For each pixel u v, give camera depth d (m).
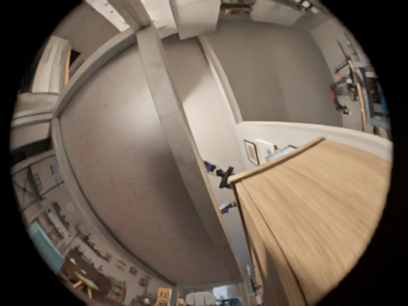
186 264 0.335
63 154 0.215
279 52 1.501
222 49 1.565
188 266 0.341
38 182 0.654
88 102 0.197
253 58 1.574
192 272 0.361
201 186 0.202
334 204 0.101
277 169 0.304
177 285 0.418
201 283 0.421
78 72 0.140
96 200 0.265
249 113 1.837
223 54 1.592
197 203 0.210
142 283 1.895
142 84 0.195
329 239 0.060
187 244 0.294
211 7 0.681
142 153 0.228
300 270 0.054
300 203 0.160
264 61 1.589
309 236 0.092
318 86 1.606
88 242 1.364
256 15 0.945
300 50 1.405
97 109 0.203
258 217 0.188
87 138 0.219
